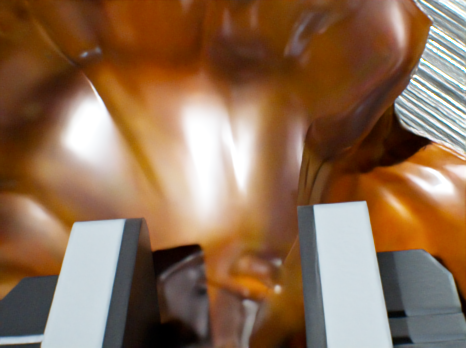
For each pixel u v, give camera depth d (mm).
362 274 105
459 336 103
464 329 104
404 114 227
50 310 104
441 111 223
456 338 103
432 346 102
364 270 106
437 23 217
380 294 102
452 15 215
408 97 226
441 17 216
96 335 100
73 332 101
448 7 214
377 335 97
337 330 98
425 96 224
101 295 106
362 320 99
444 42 217
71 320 102
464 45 216
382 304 101
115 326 101
